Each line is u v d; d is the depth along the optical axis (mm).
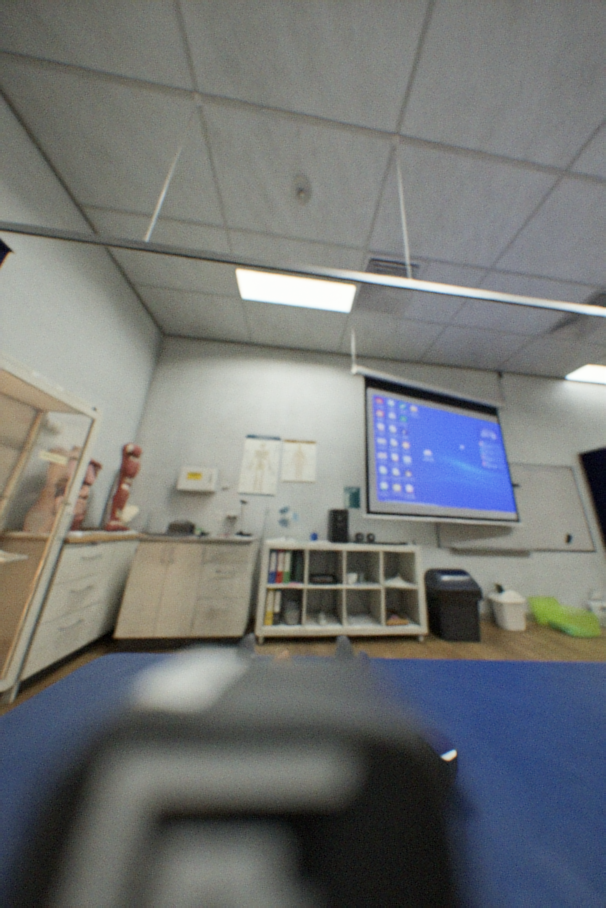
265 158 1519
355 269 2152
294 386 2987
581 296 2323
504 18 1081
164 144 1477
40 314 1584
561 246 1927
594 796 293
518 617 2296
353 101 1305
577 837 252
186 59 1203
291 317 2670
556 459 3128
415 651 1828
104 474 2206
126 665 525
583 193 1625
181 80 1261
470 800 283
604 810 278
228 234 1921
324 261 2096
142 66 1225
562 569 2707
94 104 1343
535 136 1399
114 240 949
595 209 1702
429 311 2539
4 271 1382
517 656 1806
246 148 1481
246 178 1609
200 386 2838
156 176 1615
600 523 2889
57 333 1701
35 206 1513
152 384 2775
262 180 1616
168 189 1676
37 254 1543
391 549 2148
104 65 1226
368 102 1306
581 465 3147
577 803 284
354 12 1079
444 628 2033
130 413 2490
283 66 1212
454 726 391
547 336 2793
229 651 177
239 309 2594
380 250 1999
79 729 361
